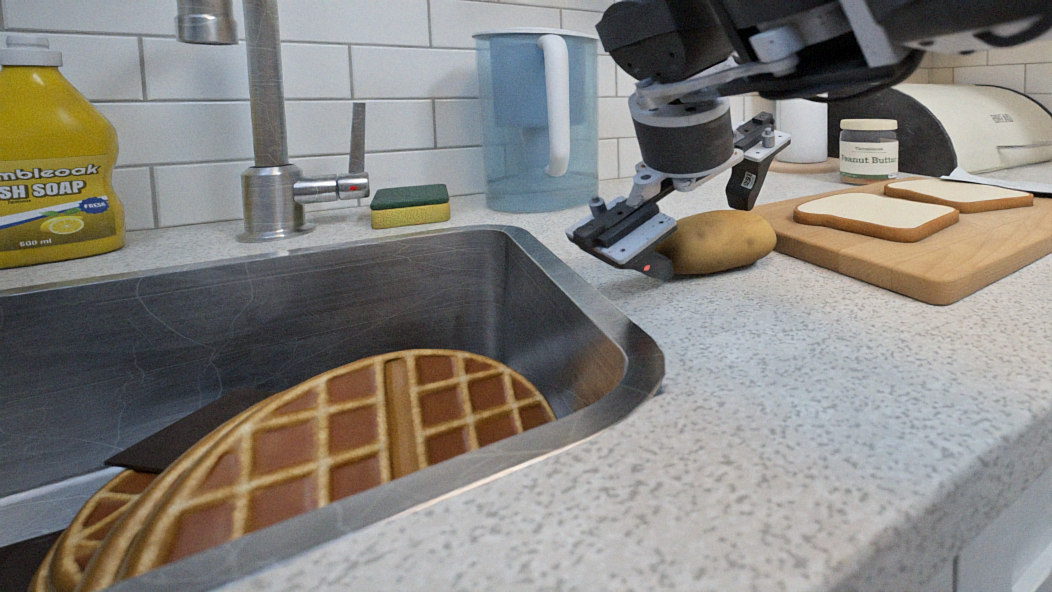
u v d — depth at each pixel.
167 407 0.357
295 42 0.532
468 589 0.128
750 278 0.342
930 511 0.155
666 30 0.224
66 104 0.388
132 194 0.471
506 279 0.451
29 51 0.376
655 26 0.225
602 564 0.134
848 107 0.872
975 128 0.787
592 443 0.181
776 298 0.308
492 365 0.306
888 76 0.172
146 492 0.202
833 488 0.160
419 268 0.447
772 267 0.363
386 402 0.258
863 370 0.228
